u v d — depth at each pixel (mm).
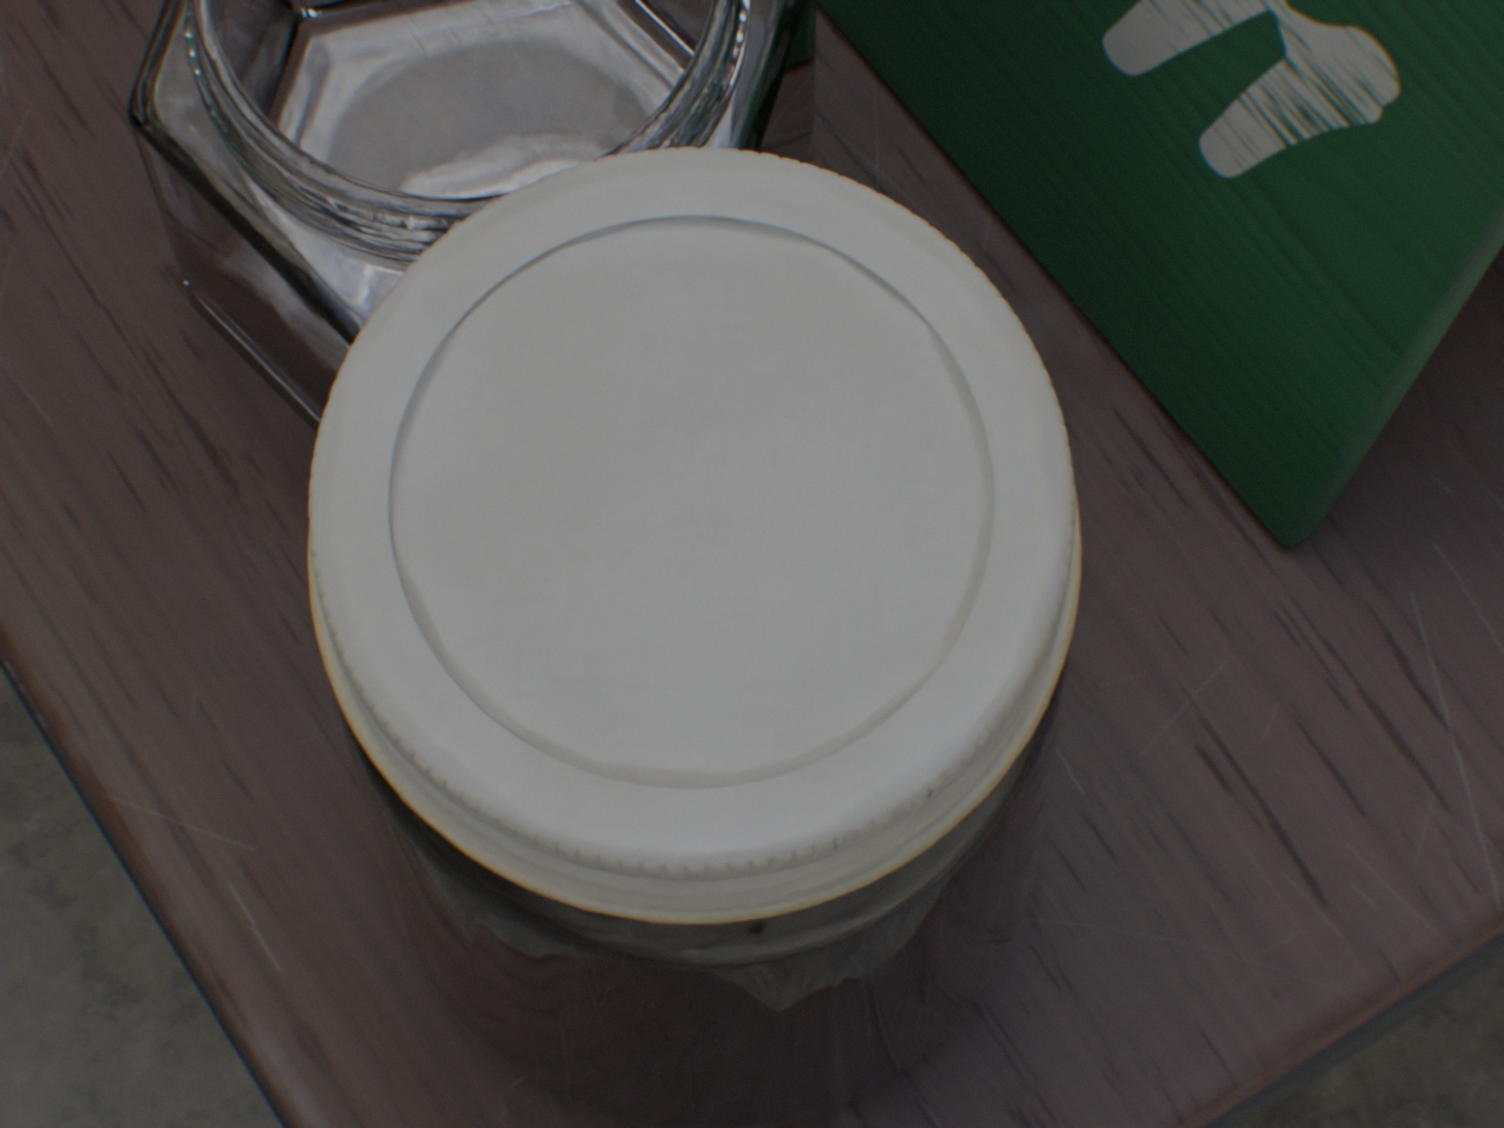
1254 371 534
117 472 556
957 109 559
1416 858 539
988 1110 530
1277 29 495
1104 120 533
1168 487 554
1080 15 525
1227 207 521
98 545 553
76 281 564
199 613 550
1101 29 523
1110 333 556
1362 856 539
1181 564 551
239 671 548
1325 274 512
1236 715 545
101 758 545
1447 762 543
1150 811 541
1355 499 554
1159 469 555
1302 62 495
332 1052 533
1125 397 558
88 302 563
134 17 576
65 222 567
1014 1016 533
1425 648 547
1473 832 540
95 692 547
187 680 547
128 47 574
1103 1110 530
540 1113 530
